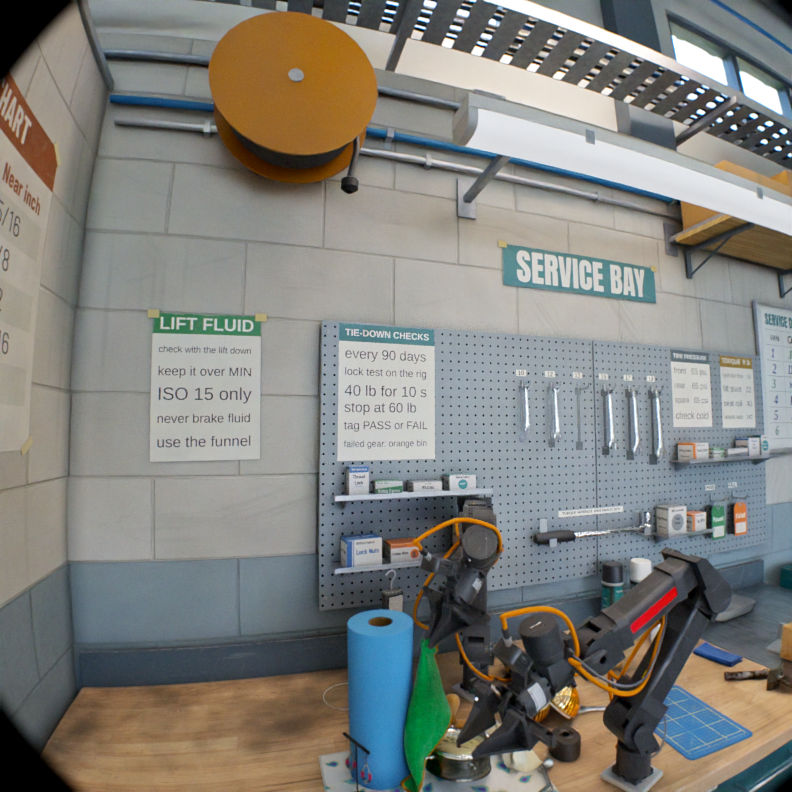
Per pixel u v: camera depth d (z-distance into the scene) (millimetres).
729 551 1632
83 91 919
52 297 897
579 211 1512
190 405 1092
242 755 782
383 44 1417
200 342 1109
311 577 1156
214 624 1073
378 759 711
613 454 1450
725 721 833
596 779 718
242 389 1133
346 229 1252
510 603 1327
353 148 1122
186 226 1119
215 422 1107
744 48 2094
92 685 951
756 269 1799
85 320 1029
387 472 1213
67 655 926
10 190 685
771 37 2029
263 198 1185
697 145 1859
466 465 1286
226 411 1117
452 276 1343
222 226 1147
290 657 1105
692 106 1539
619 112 1688
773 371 1761
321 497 1154
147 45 1106
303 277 1205
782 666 934
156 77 1111
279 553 1136
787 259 1688
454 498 1268
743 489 1641
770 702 875
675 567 745
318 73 1021
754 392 1697
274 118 985
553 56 1355
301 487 1165
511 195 1430
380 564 1118
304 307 1200
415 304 1300
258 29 987
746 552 1664
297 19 1020
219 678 1047
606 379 1462
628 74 1419
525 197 1446
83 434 1012
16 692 666
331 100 1029
